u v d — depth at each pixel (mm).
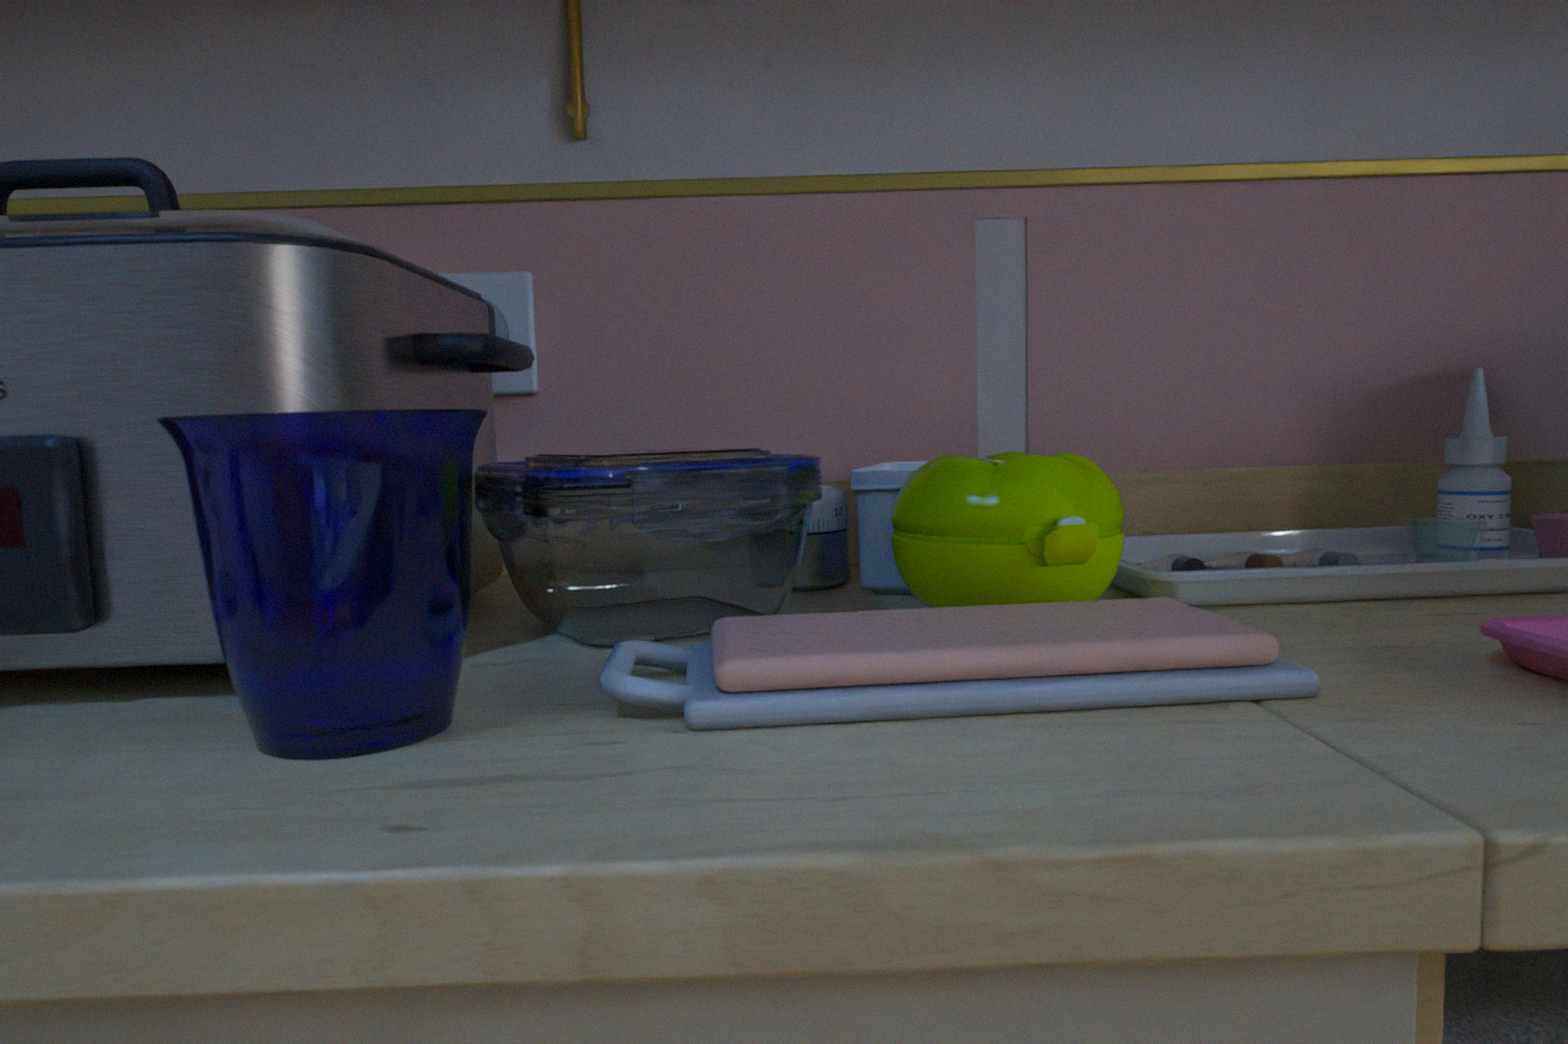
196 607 391
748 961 238
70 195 704
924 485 480
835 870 236
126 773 312
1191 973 262
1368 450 731
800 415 724
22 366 381
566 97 701
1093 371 723
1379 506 720
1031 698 343
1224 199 712
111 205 701
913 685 349
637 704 349
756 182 704
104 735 354
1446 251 718
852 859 237
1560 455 733
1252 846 238
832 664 344
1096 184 709
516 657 458
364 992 260
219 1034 260
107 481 386
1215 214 713
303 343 393
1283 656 415
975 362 722
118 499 387
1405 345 724
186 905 235
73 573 380
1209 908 238
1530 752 292
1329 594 525
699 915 237
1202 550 676
